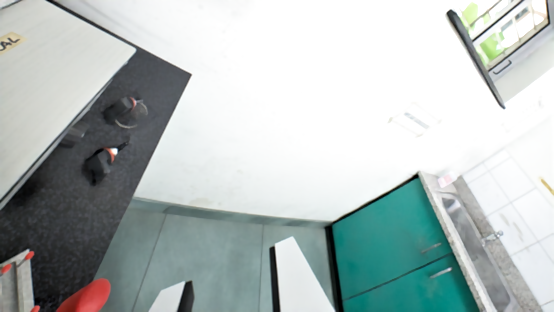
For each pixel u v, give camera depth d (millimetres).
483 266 1026
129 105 329
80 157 260
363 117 763
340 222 1281
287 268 51
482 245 1087
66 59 199
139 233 711
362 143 860
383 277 972
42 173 224
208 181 764
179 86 455
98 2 380
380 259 1030
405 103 782
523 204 1162
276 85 590
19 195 200
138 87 384
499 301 901
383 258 1026
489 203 1265
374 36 583
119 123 323
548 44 1056
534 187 1178
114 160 287
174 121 573
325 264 1160
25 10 194
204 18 449
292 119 679
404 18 577
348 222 1252
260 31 496
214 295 740
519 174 1261
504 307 816
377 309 902
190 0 424
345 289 1028
